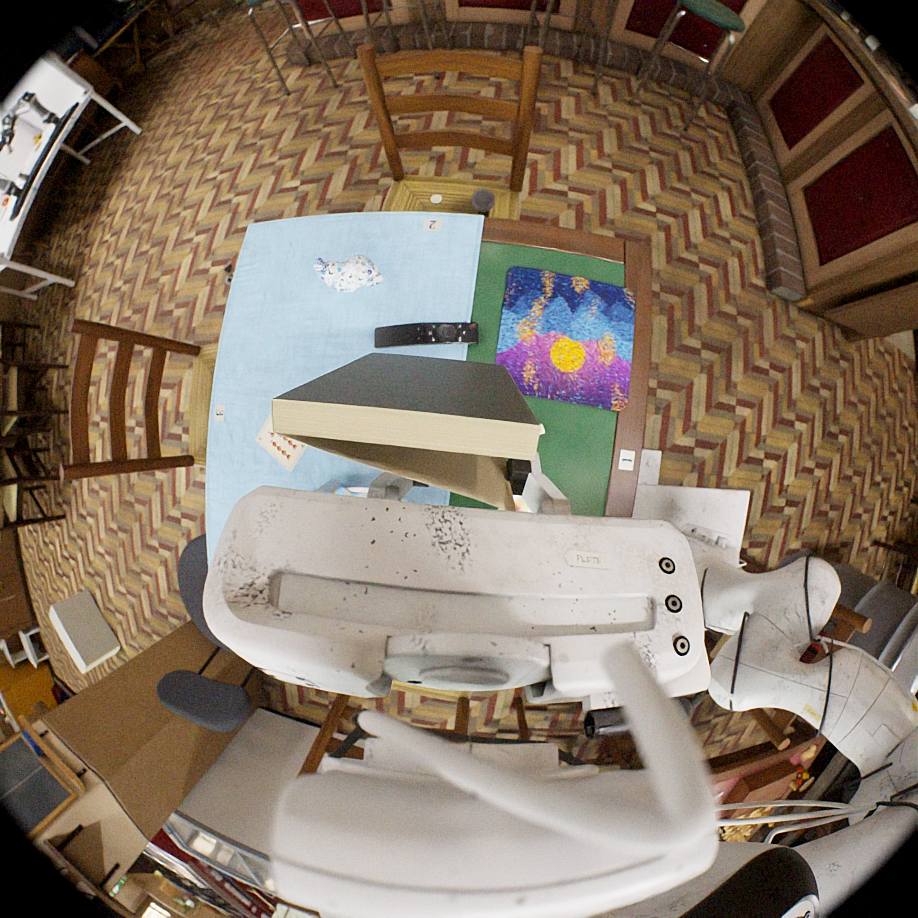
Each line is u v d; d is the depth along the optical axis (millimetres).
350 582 123
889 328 875
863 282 783
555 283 575
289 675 108
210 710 695
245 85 1257
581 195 1261
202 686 775
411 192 851
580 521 151
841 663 235
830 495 1283
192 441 915
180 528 1416
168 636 1203
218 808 733
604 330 577
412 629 114
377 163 1283
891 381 1214
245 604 104
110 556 1460
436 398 162
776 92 822
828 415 1262
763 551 1317
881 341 1204
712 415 1296
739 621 456
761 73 820
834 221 825
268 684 1447
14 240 692
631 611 125
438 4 845
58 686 594
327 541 131
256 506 136
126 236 1345
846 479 1273
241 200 1312
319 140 1280
